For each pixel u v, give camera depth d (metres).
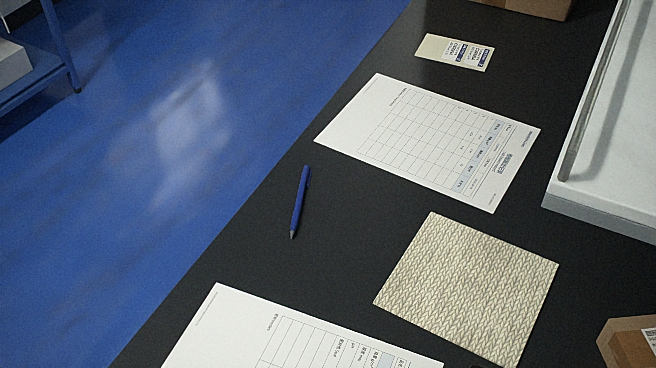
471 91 1.076
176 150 2.236
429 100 1.059
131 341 0.743
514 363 0.715
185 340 0.743
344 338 0.743
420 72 1.116
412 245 0.836
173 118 2.361
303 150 0.975
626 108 0.544
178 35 2.761
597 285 0.793
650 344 0.678
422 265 0.813
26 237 1.960
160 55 2.654
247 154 2.217
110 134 2.300
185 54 2.657
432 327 0.749
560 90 1.075
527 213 0.879
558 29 1.210
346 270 0.813
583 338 0.740
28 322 1.744
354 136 0.996
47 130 2.319
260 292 0.790
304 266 0.818
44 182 2.129
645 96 0.555
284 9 2.908
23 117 2.373
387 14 2.868
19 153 2.232
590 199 0.476
